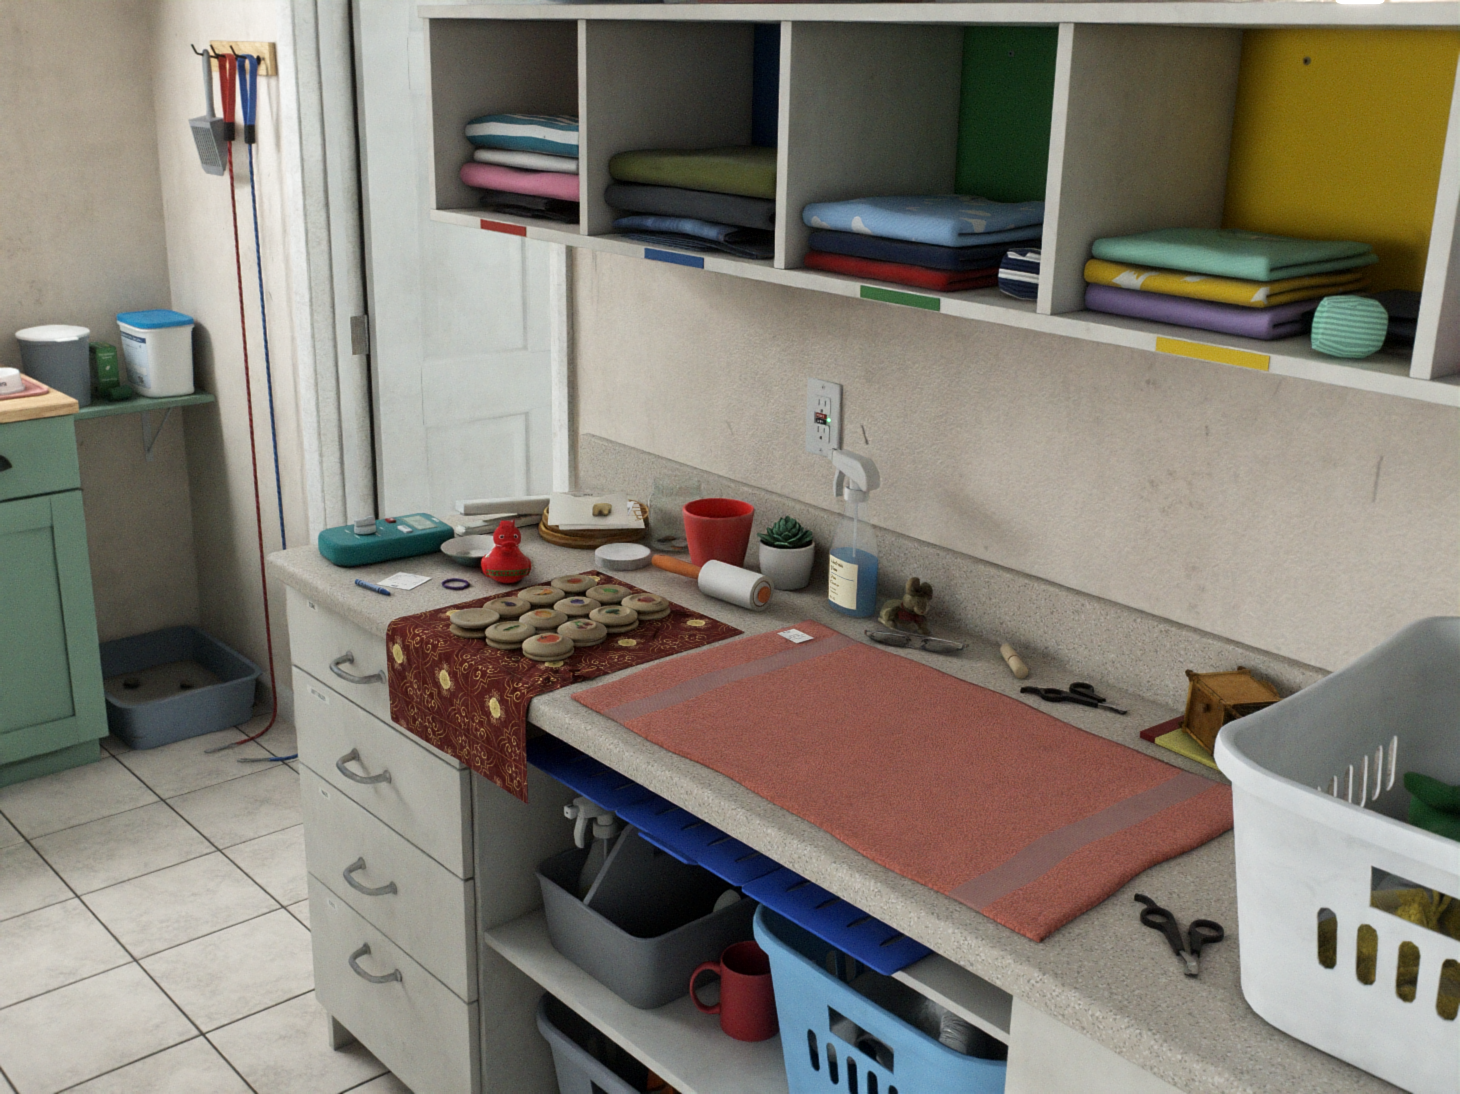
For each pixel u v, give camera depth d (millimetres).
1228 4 1383
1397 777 1549
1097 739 1821
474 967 2245
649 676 1975
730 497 2491
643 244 2089
